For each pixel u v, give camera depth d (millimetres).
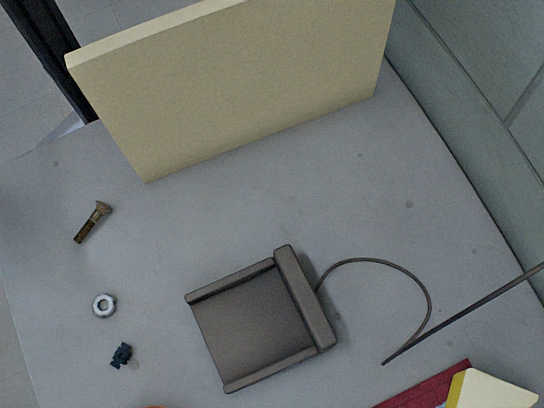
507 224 521
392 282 525
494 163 499
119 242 561
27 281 551
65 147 612
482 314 504
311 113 588
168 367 507
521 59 388
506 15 380
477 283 517
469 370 444
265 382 496
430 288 519
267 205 566
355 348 502
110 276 547
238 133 565
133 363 511
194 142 545
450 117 548
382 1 444
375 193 563
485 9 403
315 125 599
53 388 504
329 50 486
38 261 559
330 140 590
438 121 579
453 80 508
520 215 489
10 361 1397
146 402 495
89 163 601
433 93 561
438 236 539
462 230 540
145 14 1846
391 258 534
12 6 605
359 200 561
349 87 567
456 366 483
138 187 585
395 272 528
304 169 579
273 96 524
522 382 474
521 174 459
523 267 520
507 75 416
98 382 505
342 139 590
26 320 534
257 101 521
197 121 510
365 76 558
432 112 584
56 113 1708
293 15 418
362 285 526
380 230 546
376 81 578
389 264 528
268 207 565
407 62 588
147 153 527
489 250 529
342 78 543
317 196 566
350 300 521
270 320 507
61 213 579
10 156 1658
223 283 506
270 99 527
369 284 526
